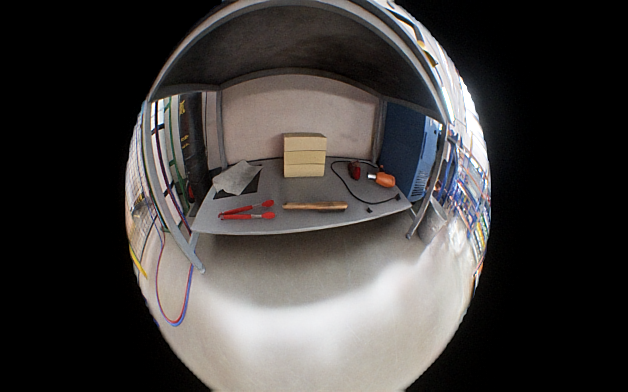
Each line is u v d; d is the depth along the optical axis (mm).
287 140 568
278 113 729
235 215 416
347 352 200
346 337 255
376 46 125
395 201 592
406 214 765
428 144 421
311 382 102
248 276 423
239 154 812
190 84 130
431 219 450
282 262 502
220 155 688
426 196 414
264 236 592
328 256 539
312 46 245
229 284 366
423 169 559
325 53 296
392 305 307
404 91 319
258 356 167
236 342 179
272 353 194
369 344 202
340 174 748
